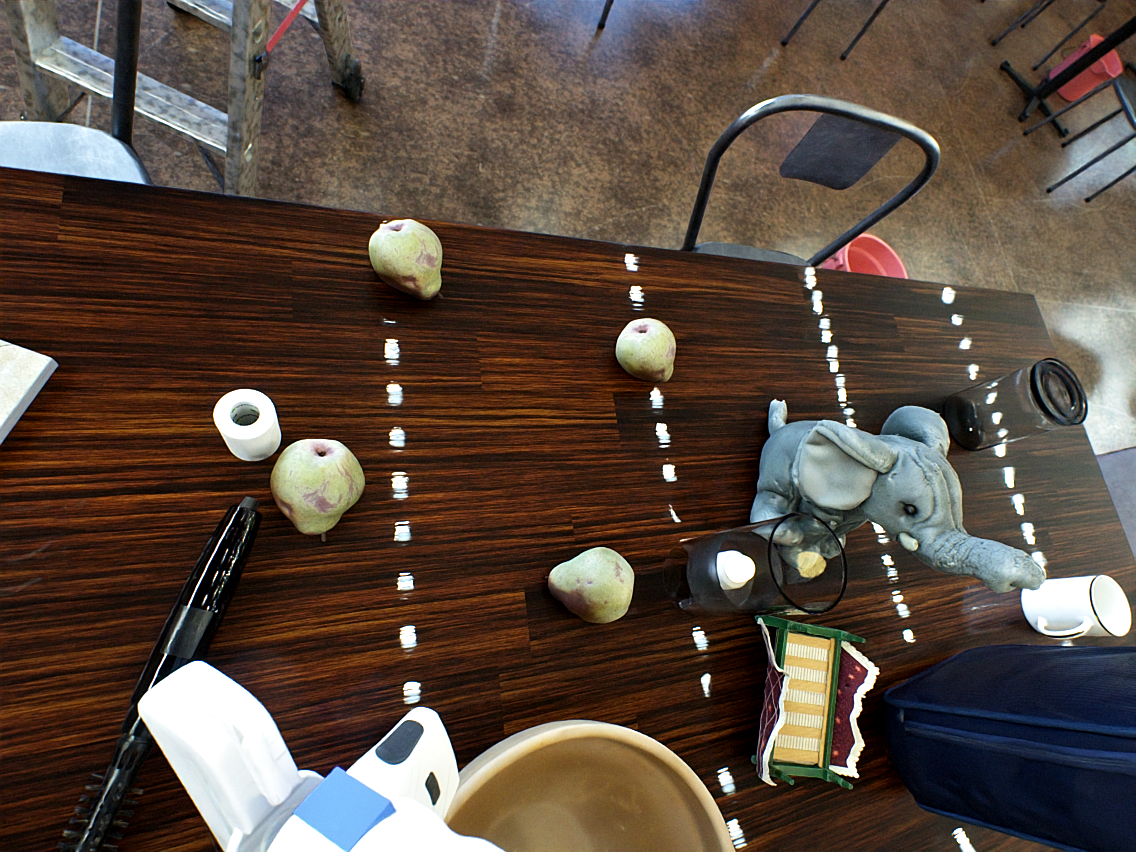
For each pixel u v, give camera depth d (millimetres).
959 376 1007
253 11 1086
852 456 609
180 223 586
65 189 554
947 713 636
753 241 2272
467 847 291
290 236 625
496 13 2108
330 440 533
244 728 302
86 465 497
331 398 591
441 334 658
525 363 689
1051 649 724
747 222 2292
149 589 488
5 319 505
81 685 453
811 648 675
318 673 516
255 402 493
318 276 624
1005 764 578
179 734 308
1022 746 562
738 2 2732
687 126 2326
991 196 3106
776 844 630
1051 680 617
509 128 1970
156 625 482
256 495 539
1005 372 1064
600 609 568
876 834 680
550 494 651
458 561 591
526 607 603
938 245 2767
